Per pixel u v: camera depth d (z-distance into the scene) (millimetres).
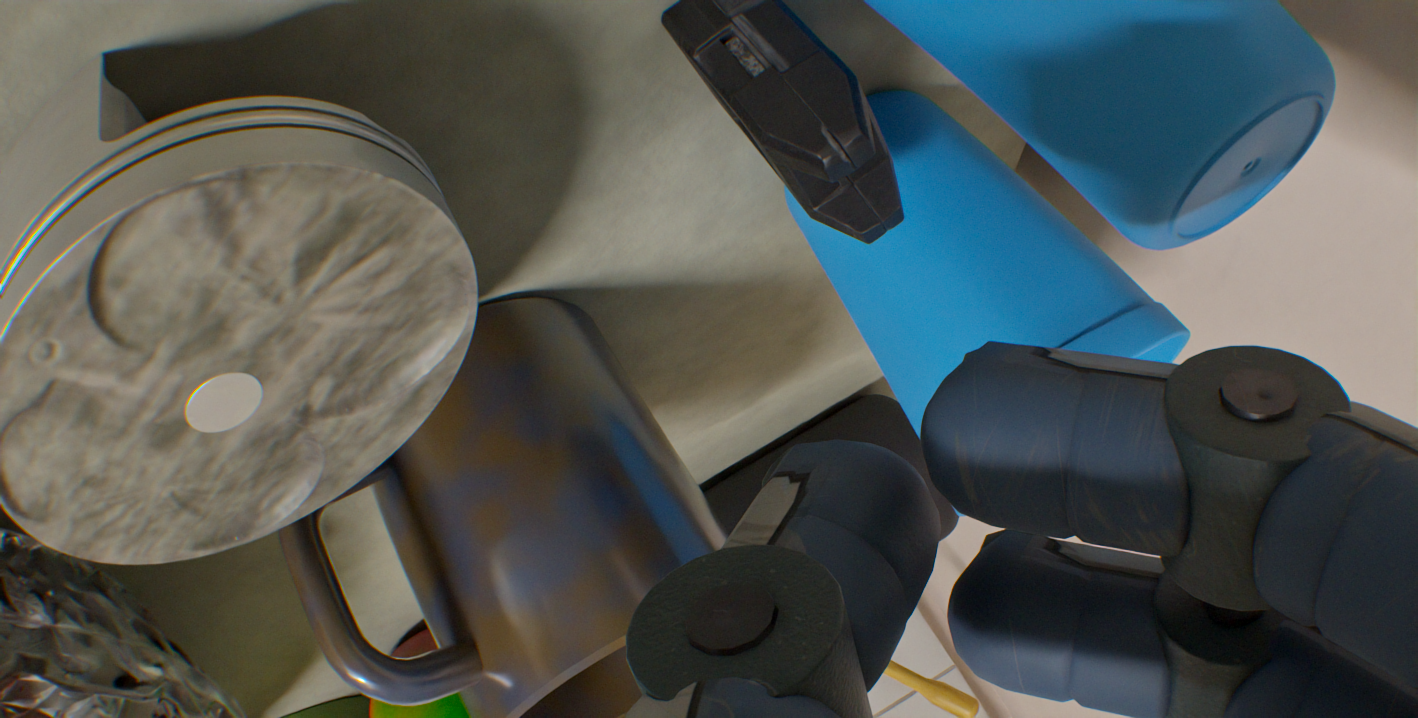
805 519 73
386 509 222
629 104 196
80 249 87
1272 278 266
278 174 104
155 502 138
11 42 81
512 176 194
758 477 404
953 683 665
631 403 235
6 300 87
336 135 113
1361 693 62
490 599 200
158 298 106
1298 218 244
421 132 166
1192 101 122
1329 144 219
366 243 126
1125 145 131
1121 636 74
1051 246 217
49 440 108
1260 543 57
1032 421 65
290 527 187
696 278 276
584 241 230
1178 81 122
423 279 143
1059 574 78
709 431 376
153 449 127
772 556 70
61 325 94
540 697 195
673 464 231
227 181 99
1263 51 118
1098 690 76
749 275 291
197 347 118
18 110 92
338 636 180
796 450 81
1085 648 75
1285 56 118
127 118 101
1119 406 63
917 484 79
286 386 140
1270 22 119
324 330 135
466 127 173
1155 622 73
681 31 173
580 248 231
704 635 65
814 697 62
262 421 142
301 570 184
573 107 187
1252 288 277
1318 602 55
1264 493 57
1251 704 67
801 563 69
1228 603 63
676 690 62
